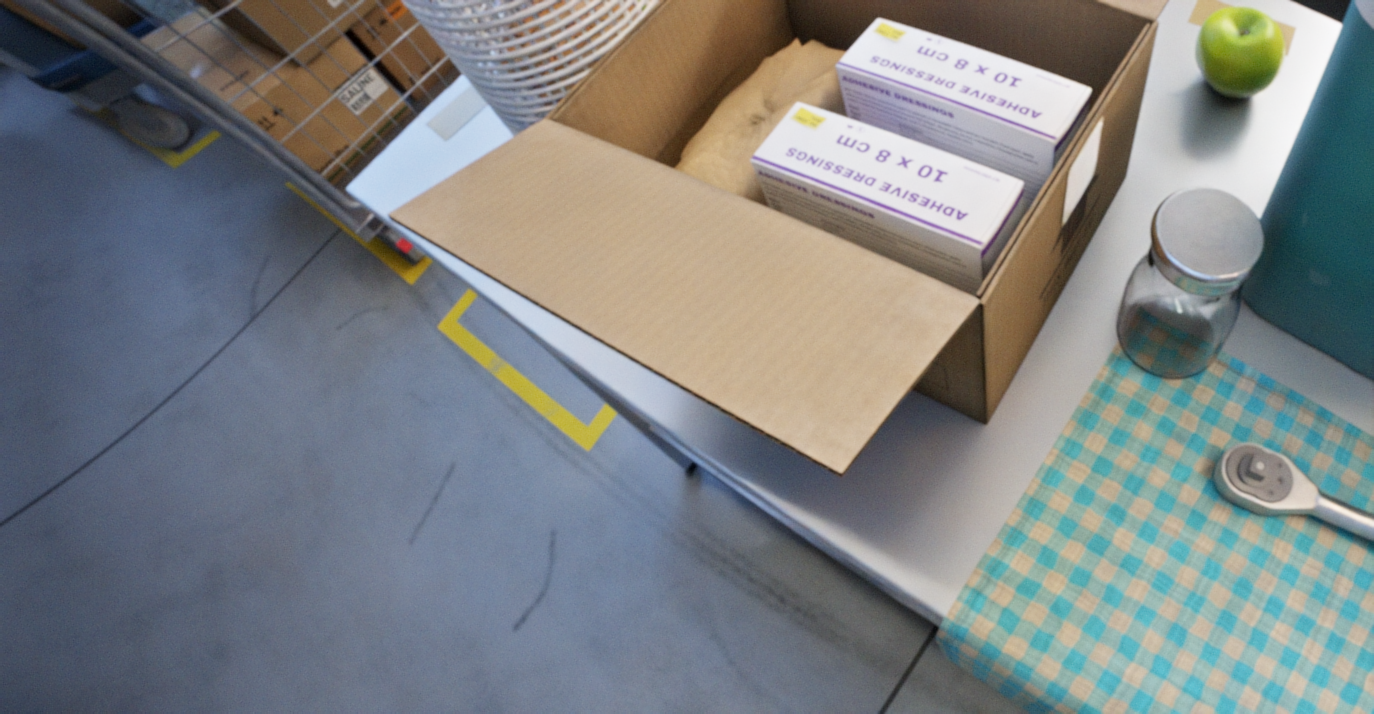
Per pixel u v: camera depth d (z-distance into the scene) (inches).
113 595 53.47
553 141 15.84
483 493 56.11
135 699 50.23
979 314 14.39
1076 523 18.74
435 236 13.39
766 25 22.08
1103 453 19.37
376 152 60.60
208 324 63.75
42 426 59.83
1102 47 18.44
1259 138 23.25
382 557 54.22
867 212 16.64
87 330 63.89
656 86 19.19
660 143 20.47
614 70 17.54
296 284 65.15
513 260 13.21
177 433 59.16
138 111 69.51
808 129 17.28
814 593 52.75
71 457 58.52
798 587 52.93
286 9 49.60
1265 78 22.06
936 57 18.07
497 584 53.30
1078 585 18.08
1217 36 21.77
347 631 51.93
